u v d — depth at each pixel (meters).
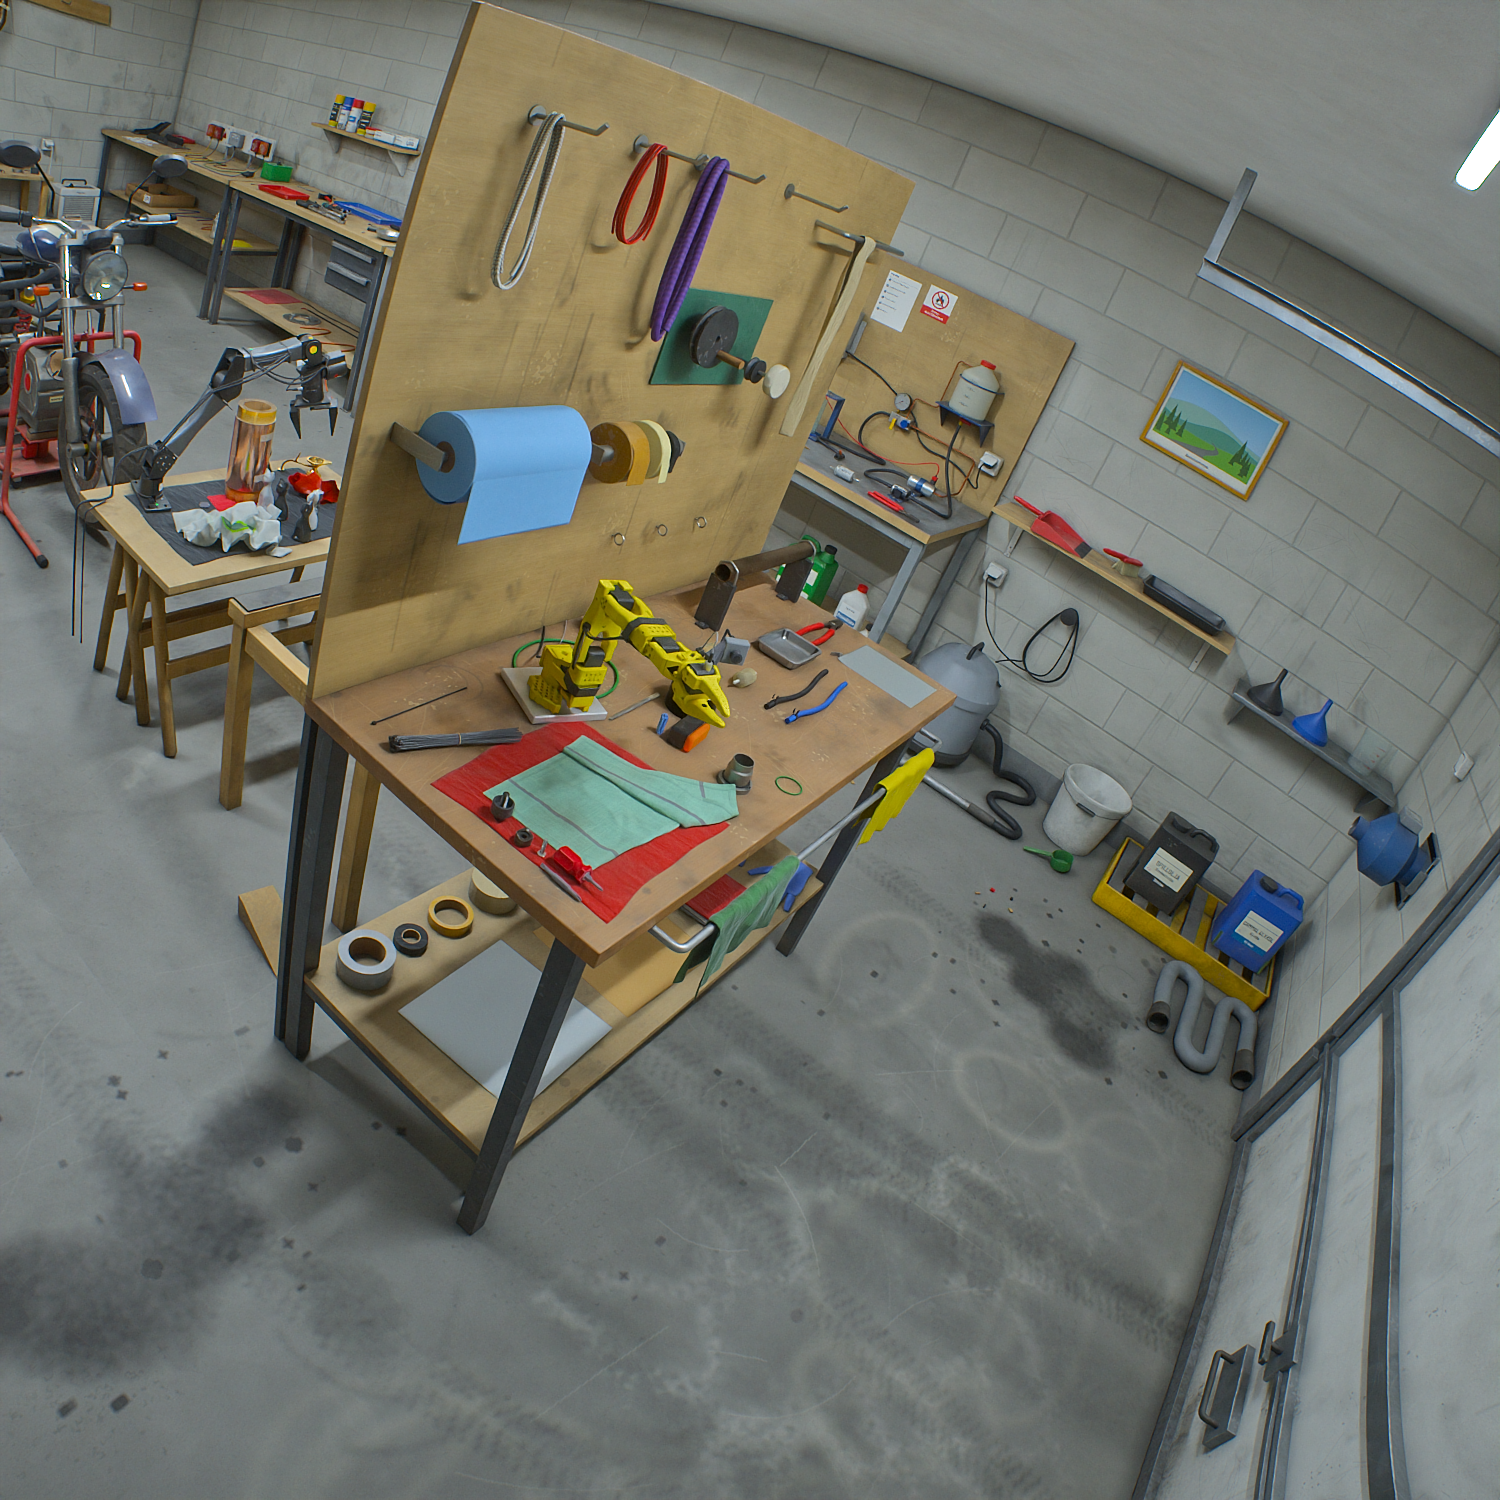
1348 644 3.176
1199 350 3.175
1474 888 2.089
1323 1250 1.726
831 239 1.849
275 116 5.307
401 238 1.084
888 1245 2.021
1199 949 3.311
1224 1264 2.150
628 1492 1.391
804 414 2.208
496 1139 1.545
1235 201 2.010
